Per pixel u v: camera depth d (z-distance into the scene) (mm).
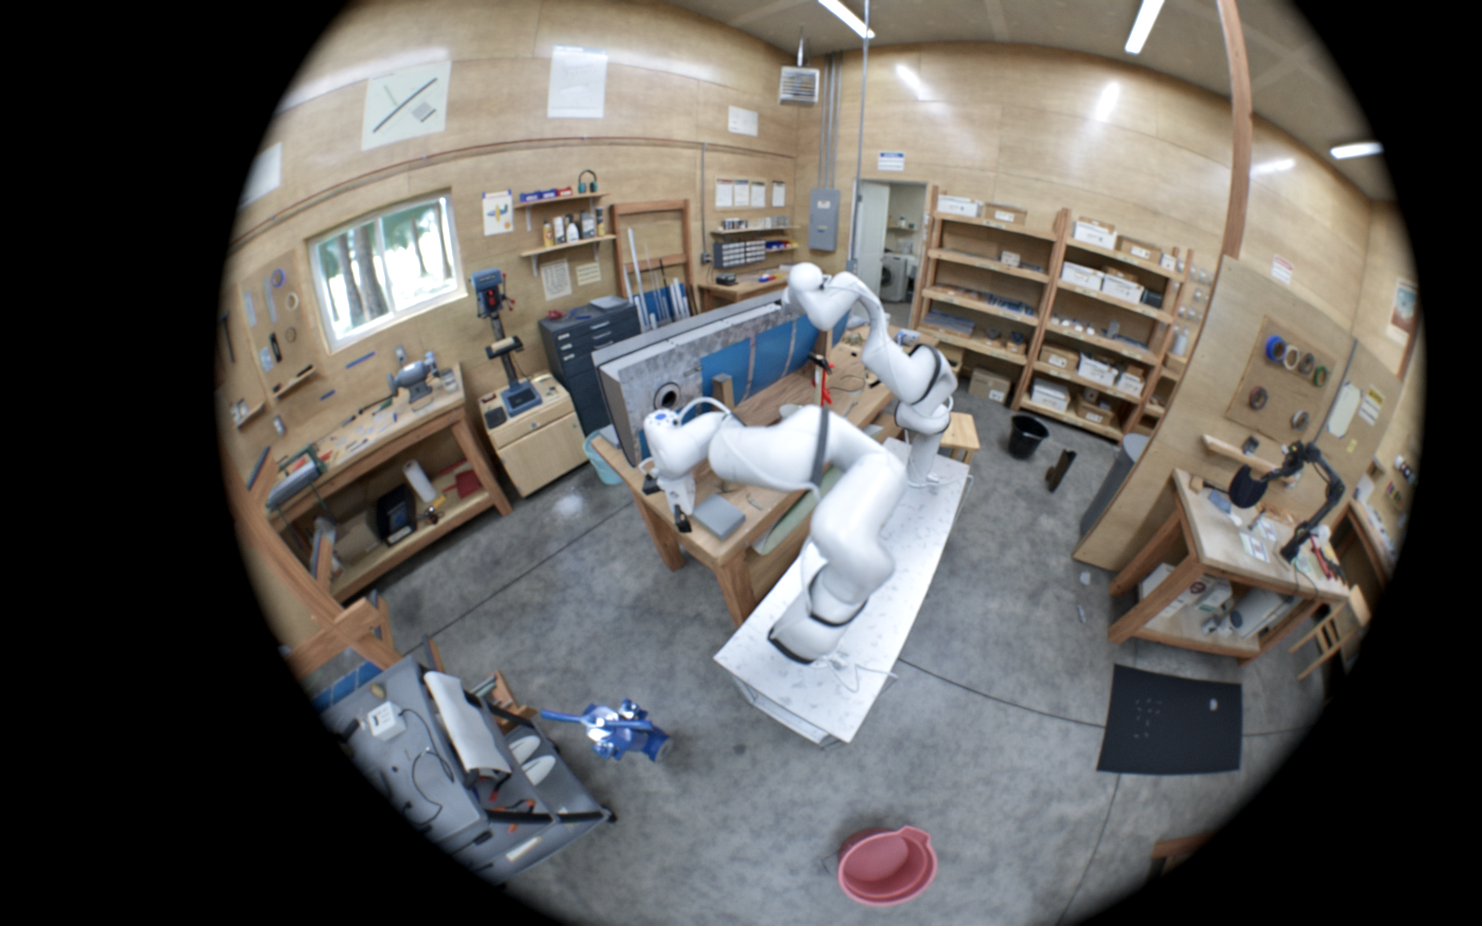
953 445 1663
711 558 795
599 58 1529
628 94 1885
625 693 903
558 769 434
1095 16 1083
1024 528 1823
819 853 406
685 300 3012
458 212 1241
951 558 1671
